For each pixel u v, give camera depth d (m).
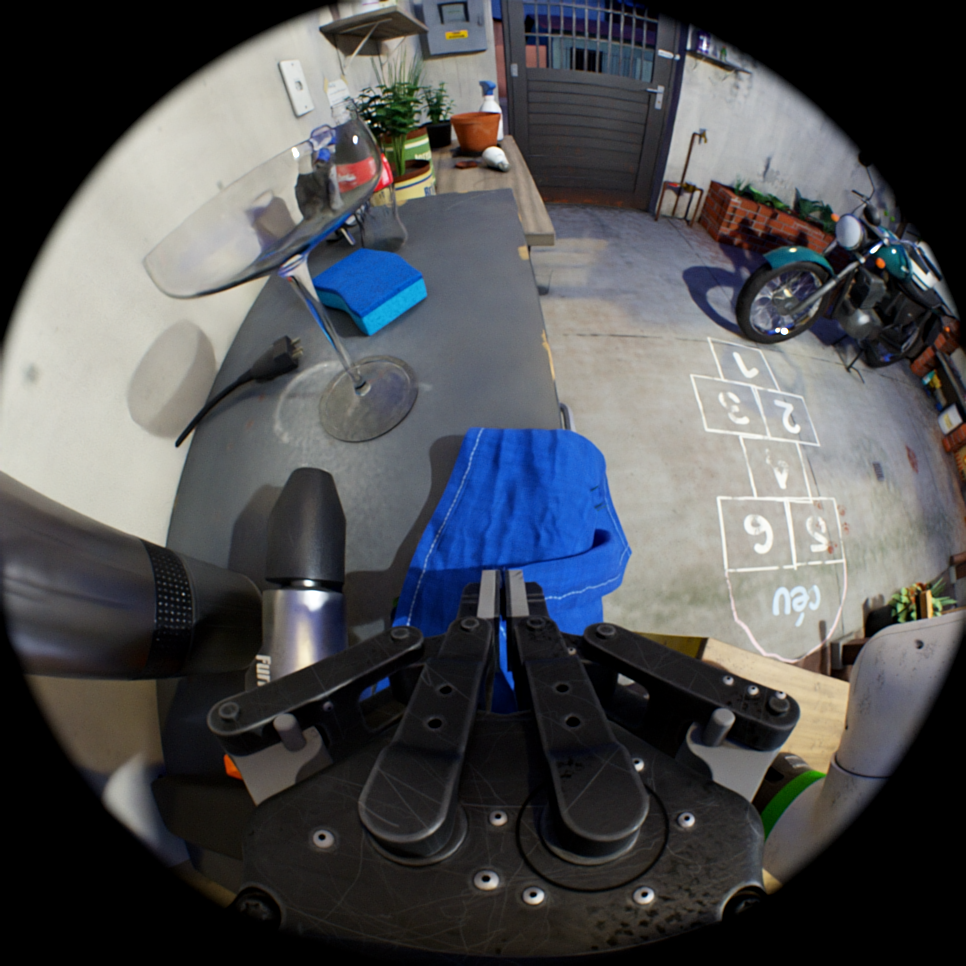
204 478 0.217
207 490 0.213
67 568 0.051
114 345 0.146
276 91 0.208
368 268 0.254
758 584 0.962
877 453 1.085
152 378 0.193
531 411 0.214
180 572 0.112
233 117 0.170
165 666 0.090
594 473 0.192
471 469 0.190
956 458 0.936
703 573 1.006
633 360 1.362
